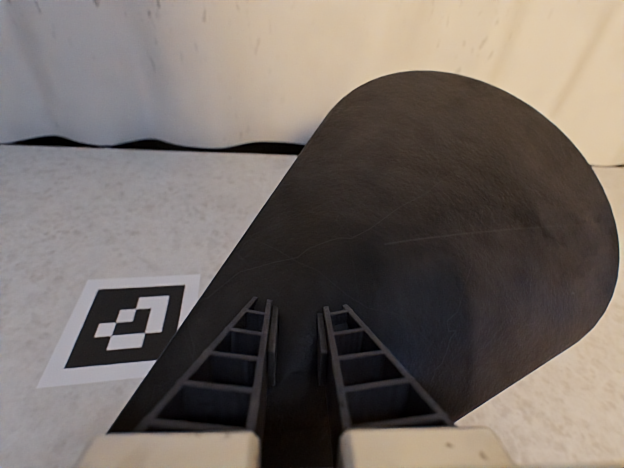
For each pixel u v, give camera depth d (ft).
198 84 1.103
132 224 0.875
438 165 0.452
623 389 0.649
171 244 0.832
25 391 0.537
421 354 0.325
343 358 0.239
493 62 1.186
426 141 0.476
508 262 0.405
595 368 0.679
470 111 0.543
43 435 0.493
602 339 0.739
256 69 1.164
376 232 0.368
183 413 0.213
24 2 0.911
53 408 0.522
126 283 0.724
